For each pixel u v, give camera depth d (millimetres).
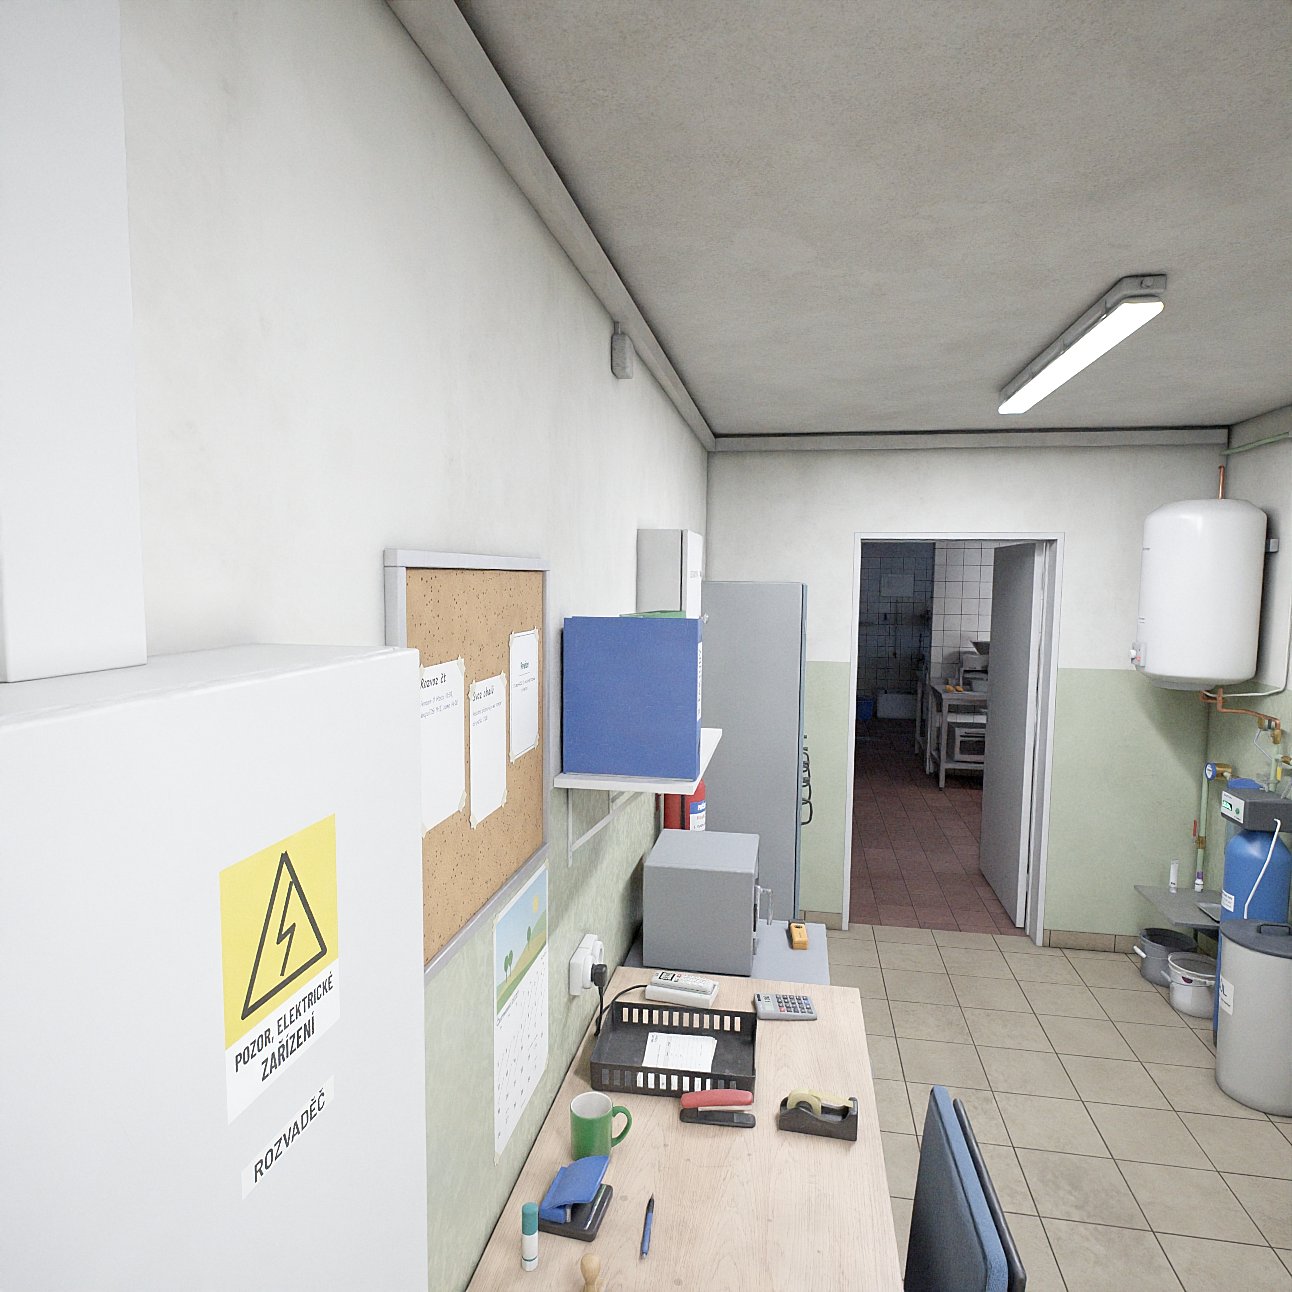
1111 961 4026
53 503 482
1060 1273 2213
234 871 482
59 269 482
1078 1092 2994
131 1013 409
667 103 1268
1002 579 4885
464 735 1183
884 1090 2993
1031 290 2070
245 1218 500
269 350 745
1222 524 3364
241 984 491
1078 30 1089
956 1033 3373
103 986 392
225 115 681
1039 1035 3365
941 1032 3380
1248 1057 2908
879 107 1272
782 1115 1627
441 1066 1157
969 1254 1208
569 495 1727
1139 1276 2204
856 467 4143
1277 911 3117
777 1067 1840
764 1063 1854
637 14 1068
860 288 2069
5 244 449
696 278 2011
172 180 626
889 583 11289
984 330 2407
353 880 614
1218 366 2781
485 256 1241
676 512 3235
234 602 708
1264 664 3503
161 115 614
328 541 847
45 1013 362
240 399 708
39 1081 360
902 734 9829
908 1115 2855
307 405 805
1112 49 1128
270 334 746
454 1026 1199
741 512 4258
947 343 2543
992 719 5041
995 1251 1160
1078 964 3991
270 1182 524
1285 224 1673
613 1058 1860
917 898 4793
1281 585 3395
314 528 822
